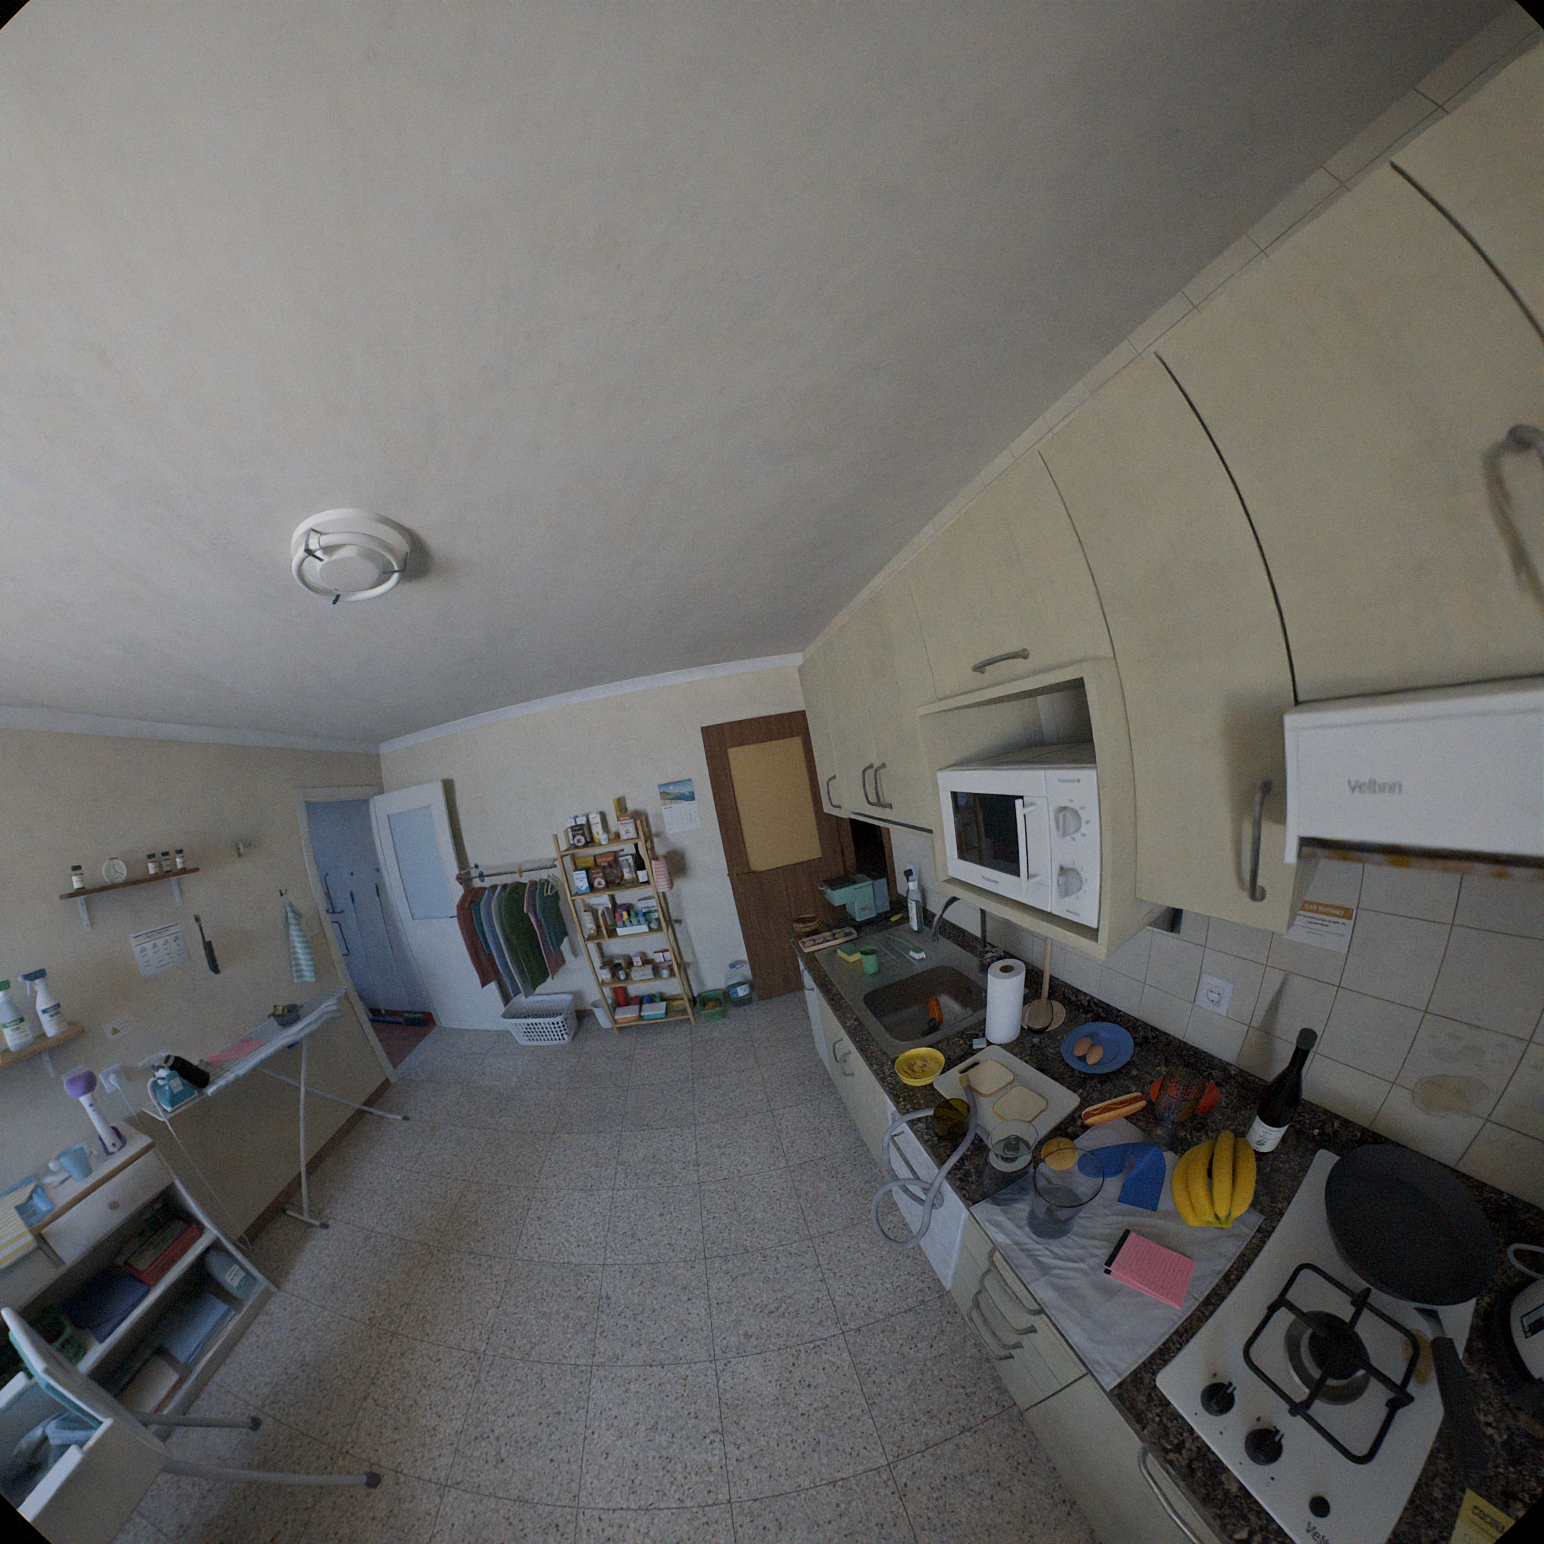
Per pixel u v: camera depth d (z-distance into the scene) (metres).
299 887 1.298
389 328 0.190
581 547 1.021
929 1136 0.586
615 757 2.784
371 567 0.592
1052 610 0.521
